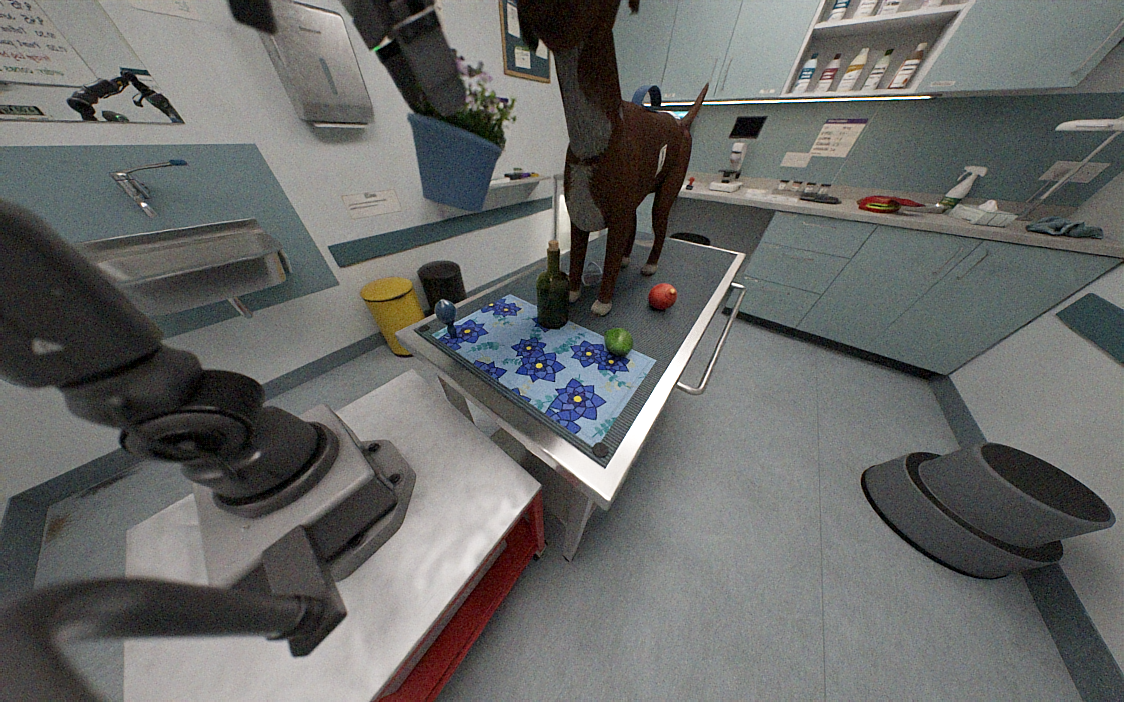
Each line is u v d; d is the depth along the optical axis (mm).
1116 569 781
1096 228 1153
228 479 280
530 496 512
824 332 1843
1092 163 1292
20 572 859
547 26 266
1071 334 1143
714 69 1701
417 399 688
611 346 520
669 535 1010
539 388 478
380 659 351
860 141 1678
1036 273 1230
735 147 1788
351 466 380
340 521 371
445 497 507
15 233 166
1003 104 1352
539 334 604
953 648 800
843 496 1134
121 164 875
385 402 678
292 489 334
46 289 178
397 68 275
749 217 2192
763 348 1914
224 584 283
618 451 392
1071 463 963
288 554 301
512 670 750
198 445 258
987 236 1249
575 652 778
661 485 1153
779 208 1644
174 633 163
